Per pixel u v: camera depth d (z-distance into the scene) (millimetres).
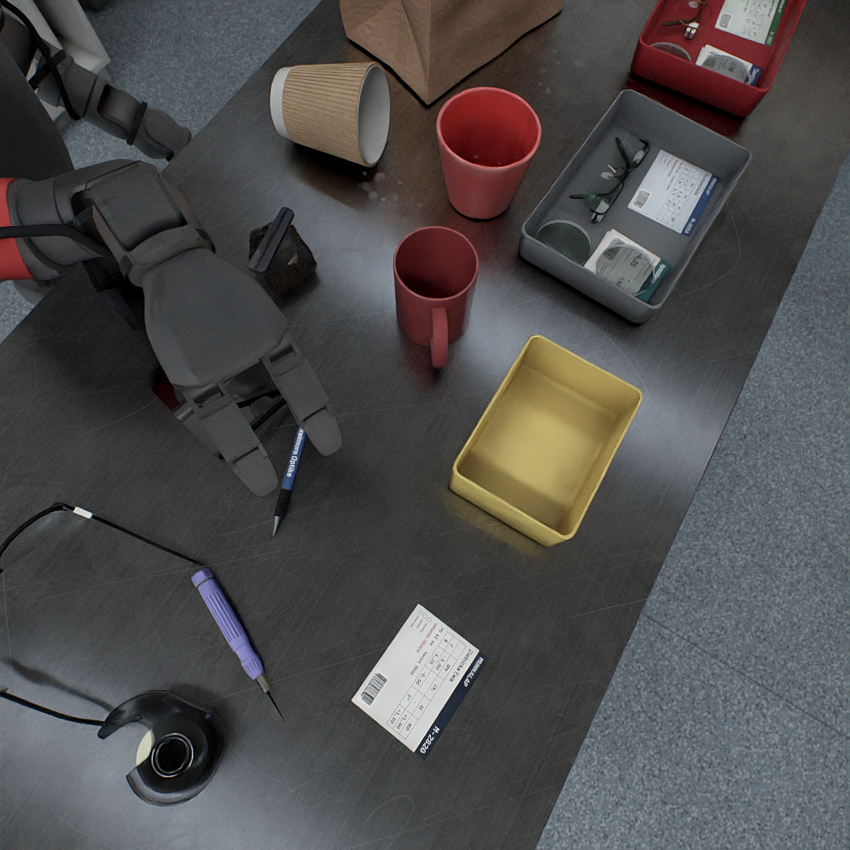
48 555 525
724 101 701
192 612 514
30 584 517
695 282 638
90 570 522
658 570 538
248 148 676
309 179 665
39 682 492
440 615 520
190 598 518
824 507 1487
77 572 521
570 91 719
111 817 463
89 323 599
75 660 499
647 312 585
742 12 766
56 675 495
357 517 545
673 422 585
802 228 665
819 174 691
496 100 598
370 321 610
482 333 610
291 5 1984
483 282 629
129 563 525
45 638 503
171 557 528
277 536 537
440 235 545
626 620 523
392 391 586
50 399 572
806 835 1256
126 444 560
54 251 410
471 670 503
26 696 489
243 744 483
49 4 1649
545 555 539
